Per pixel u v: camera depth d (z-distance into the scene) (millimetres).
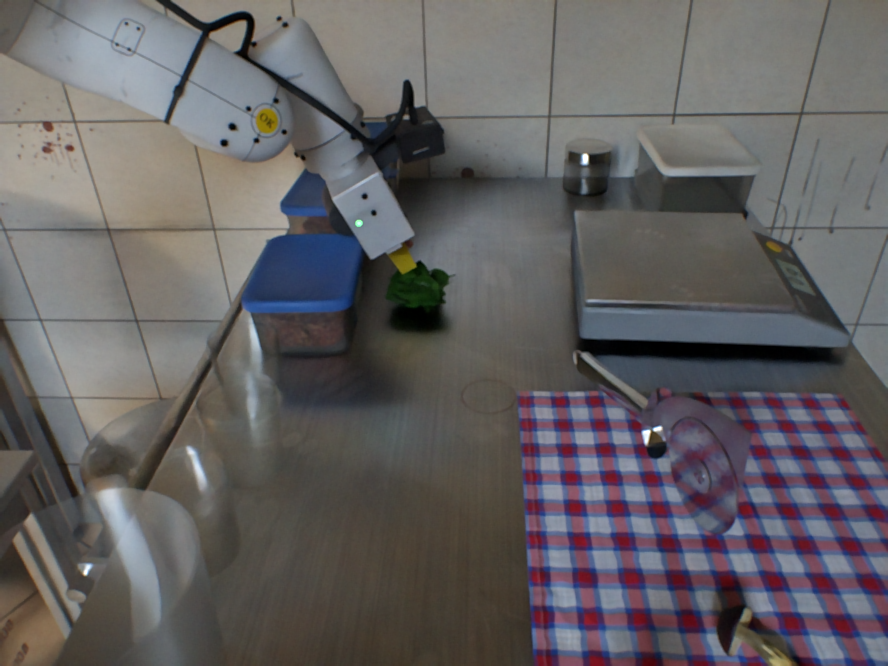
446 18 1086
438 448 654
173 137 1213
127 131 1211
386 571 541
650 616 501
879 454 630
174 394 1528
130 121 1201
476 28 1092
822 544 550
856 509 579
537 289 892
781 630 489
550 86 1134
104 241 1331
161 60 538
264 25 1106
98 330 1445
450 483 617
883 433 655
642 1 1059
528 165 1207
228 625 506
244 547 564
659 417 598
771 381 723
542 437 660
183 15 551
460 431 673
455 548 558
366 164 725
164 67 539
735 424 495
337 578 537
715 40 1084
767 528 563
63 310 1422
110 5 536
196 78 550
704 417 532
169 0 551
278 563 550
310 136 687
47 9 514
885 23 1058
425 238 1022
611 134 1171
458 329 820
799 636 485
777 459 629
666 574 530
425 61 1123
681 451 573
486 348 786
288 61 641
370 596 523
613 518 576
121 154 1235
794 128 1150
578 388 722
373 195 713
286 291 759
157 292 1387
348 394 724
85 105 1190
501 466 632
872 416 675
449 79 1136
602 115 1155
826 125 1145
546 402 703
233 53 571
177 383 1511
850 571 528
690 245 837
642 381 729
